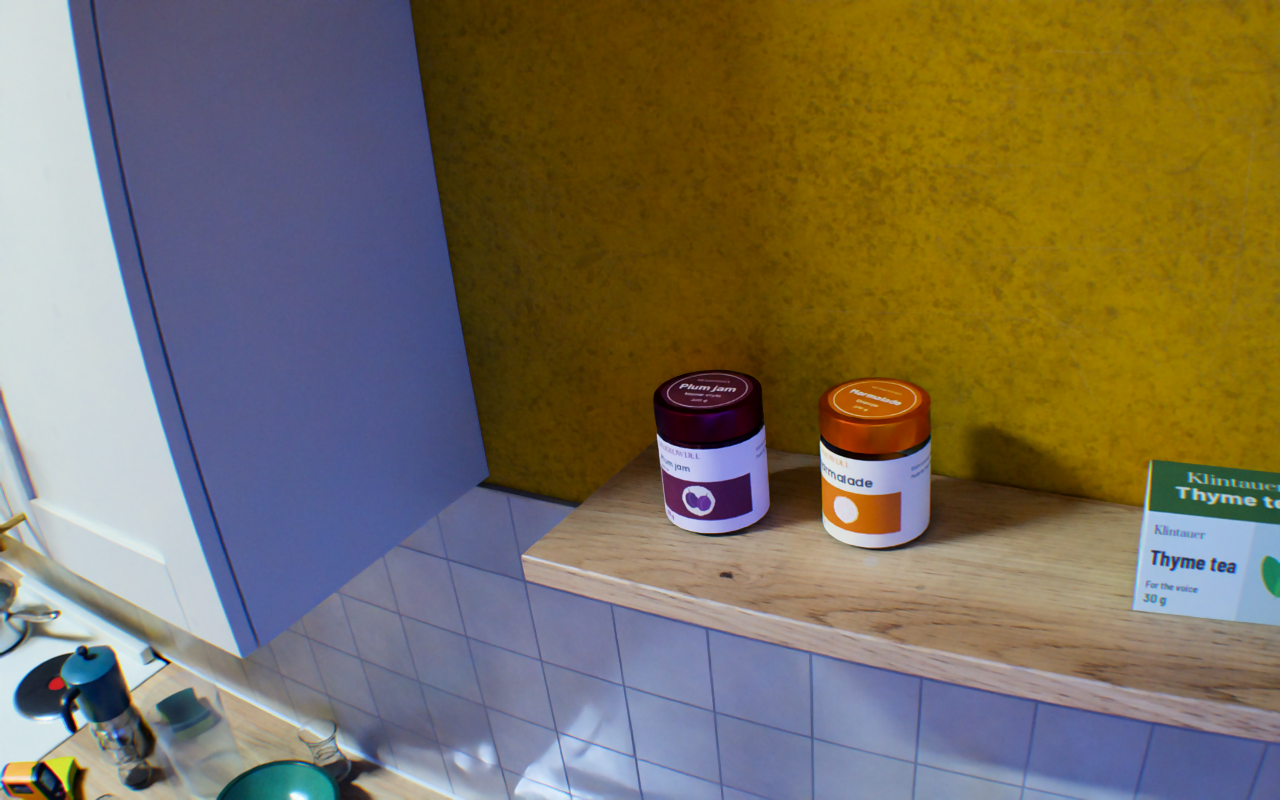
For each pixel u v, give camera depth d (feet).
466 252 2.974
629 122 2.527
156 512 2.438
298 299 2.544
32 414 2.725
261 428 2.495
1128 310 2.089
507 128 2.718
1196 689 1.673
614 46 2.455
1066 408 2.258
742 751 3.230
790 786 3.191
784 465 2.622
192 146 2.186
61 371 2.495
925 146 2.179
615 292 2.768
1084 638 1.863
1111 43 1.869
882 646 1.961
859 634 1.983
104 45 1.924
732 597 2.143
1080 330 2.167
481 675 3.764
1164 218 1.964
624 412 2.925
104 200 2.013
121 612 5.469
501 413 3.172
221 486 2.404
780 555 2.263
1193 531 1.787
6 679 5.190
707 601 2.145
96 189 2.013
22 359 2.619
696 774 3.394
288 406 2.564
